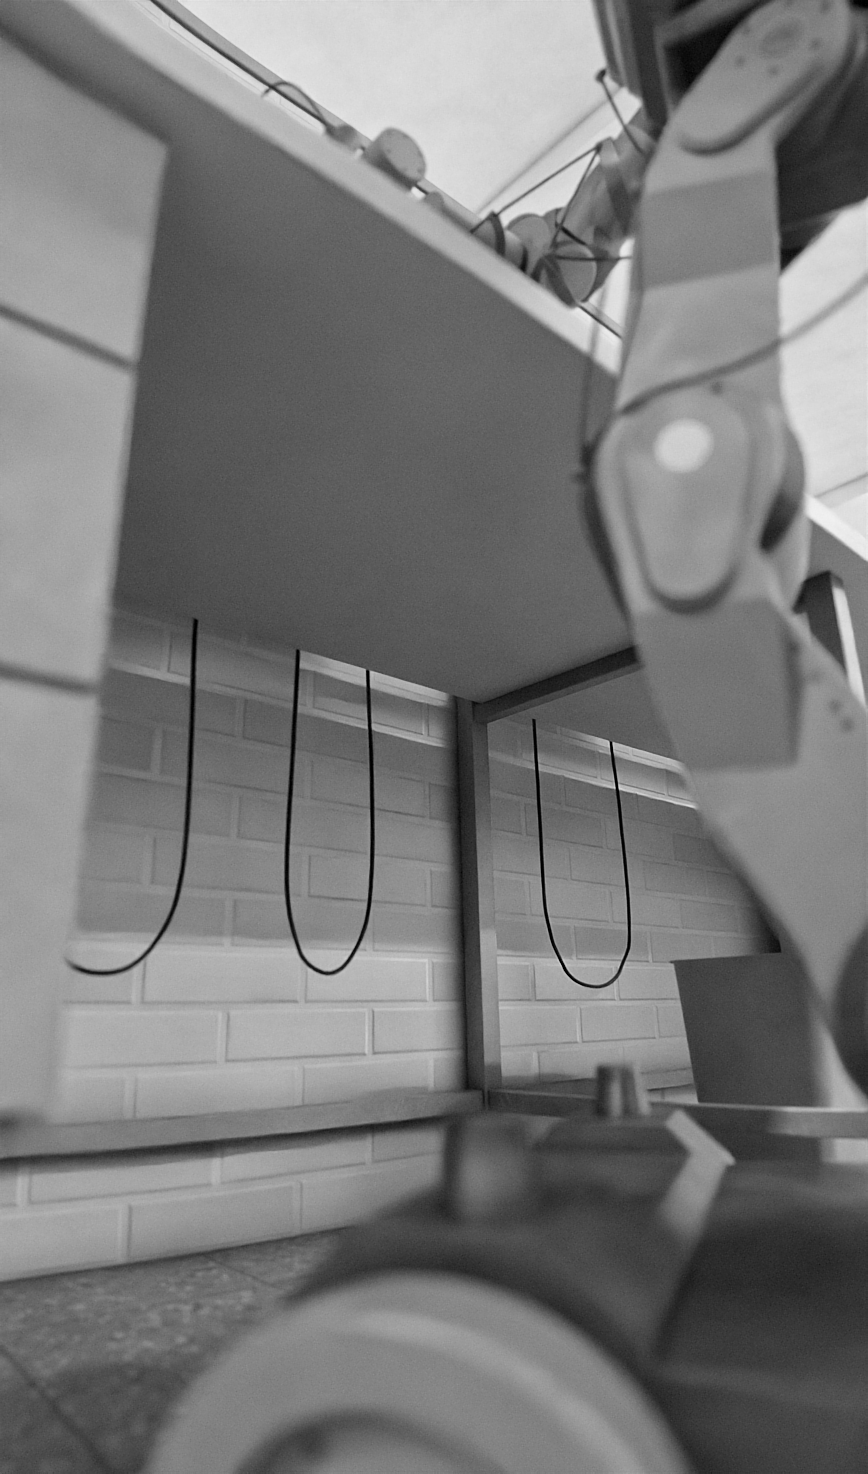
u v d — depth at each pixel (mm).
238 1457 273
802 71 580
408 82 3374
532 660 1375
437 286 660
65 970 369
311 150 556
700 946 1957
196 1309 852
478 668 1404
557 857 1706
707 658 502
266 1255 1064
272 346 718
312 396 778
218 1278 963
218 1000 1173
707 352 589
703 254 604
